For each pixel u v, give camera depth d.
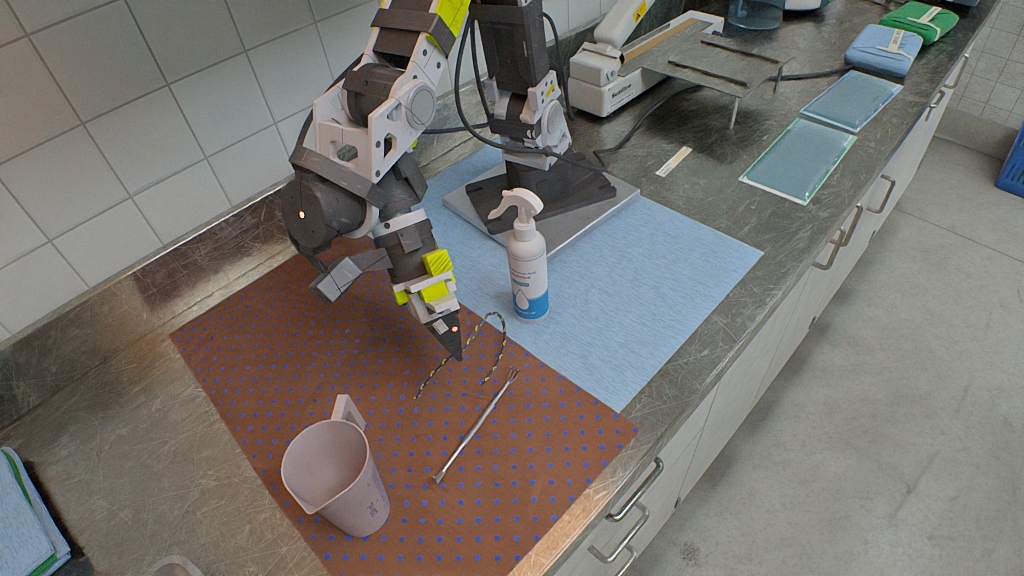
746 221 0.783
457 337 0.550
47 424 0.644
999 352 1.570
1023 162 2.172
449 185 0.917
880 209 1.235
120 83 0.596
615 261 0.751
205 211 0.746
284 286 0.780
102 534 0.537
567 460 0.553
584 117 1.035
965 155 2.294
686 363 0.622
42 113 0.553
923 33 1.128
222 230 0.753
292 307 0.748
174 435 0.619
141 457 0.601
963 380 1.521
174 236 0.730
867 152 0.877
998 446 1.364
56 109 0.561
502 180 0.868
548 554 0.490
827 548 1.254
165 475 0.582
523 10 0.585
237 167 0.750
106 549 0.525
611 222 0.810
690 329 0.656
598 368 0.630
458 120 0.976
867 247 1.951
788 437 1.471
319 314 0.734
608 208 0.809
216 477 0.576
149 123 0.640
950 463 1.354
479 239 0.812
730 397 1.021
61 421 0.646
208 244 0.747
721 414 1.043
